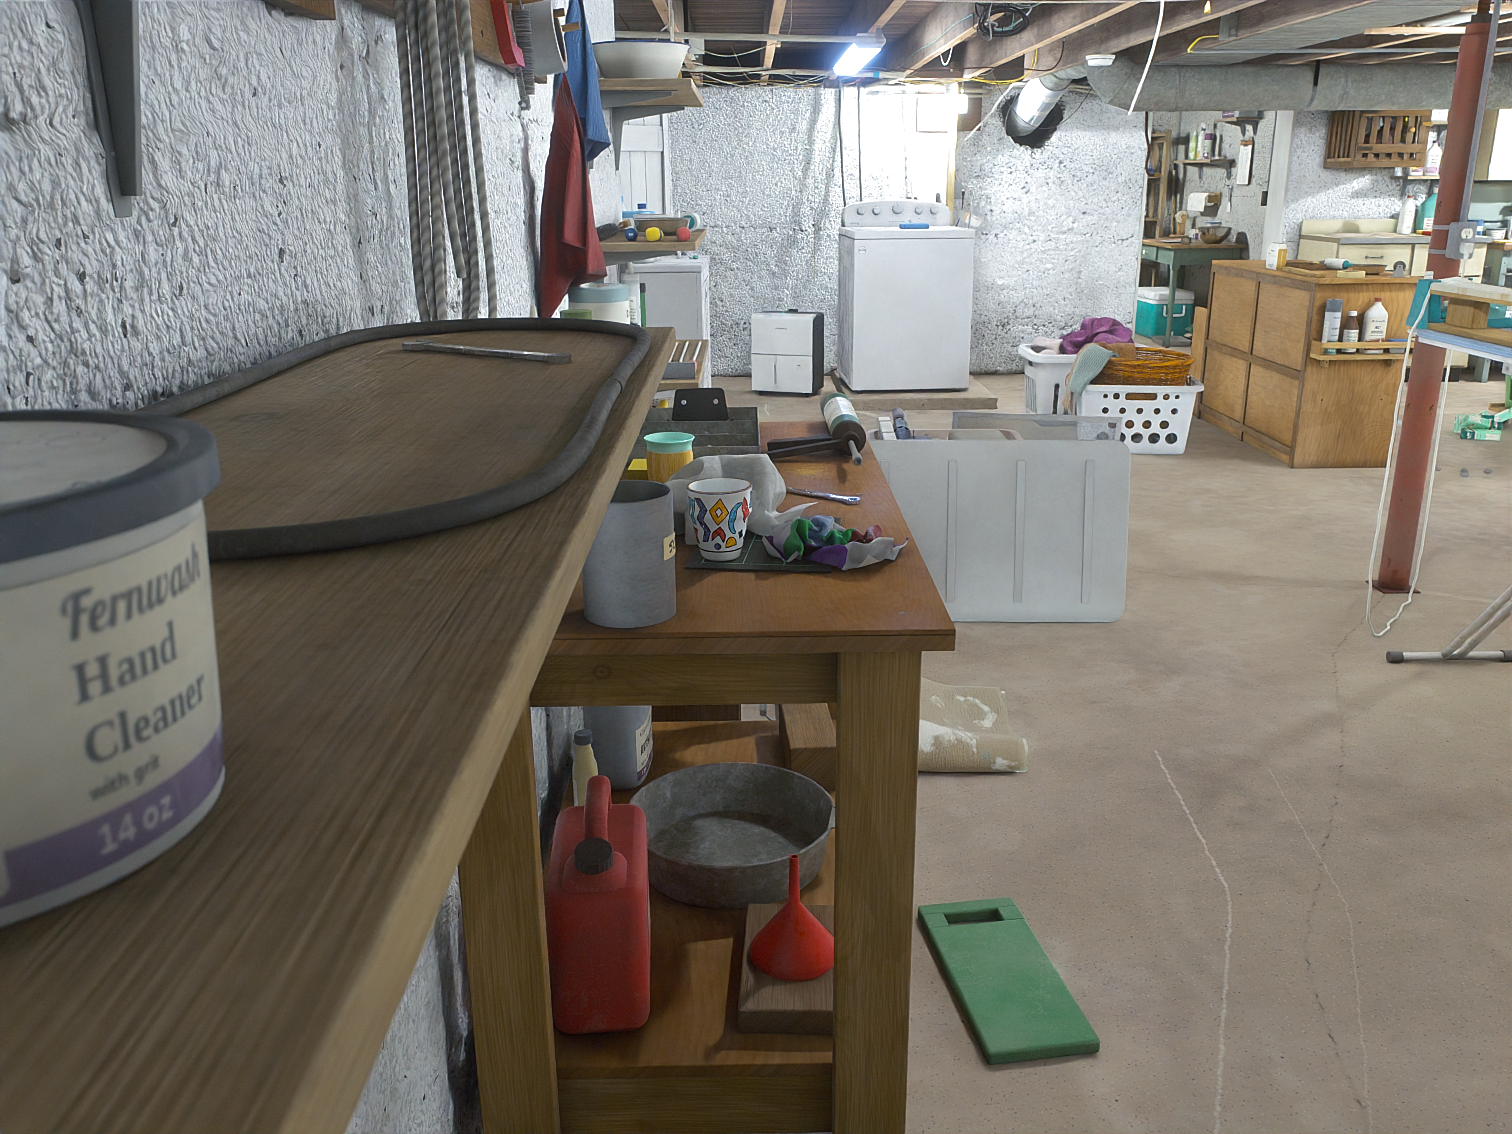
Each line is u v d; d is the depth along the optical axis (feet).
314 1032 0.636
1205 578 13.338
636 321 10.836
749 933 5.596
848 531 4.969
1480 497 16.571
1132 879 7.650
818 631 4.146
